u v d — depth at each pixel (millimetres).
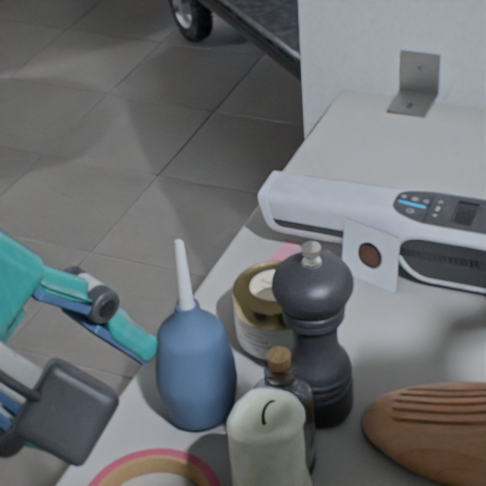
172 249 2211
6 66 2932
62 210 2355
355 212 860
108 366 1942
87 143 2577
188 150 2518
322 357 722
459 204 859
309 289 681
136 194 2385
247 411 617
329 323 699
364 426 737
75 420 318
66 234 2281
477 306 842
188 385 720
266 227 947
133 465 721
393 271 853
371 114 1090
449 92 1107
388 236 842
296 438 602
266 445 591
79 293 437
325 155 1035
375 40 1107
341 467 722
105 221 2309
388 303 853
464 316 834
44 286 418
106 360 1955
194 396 723
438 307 845
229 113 2645
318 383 725
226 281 890
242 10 2422
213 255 2184
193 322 710
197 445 747
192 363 711
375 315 842
